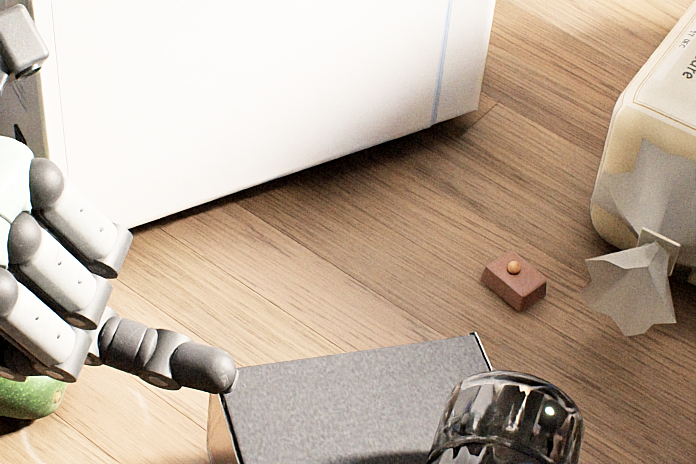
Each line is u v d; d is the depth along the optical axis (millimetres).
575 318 836
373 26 818
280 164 860
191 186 836
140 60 753
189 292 833
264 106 820
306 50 806
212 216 871
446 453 629
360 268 852
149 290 832
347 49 821
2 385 737
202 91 789
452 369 727
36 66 599
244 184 857
